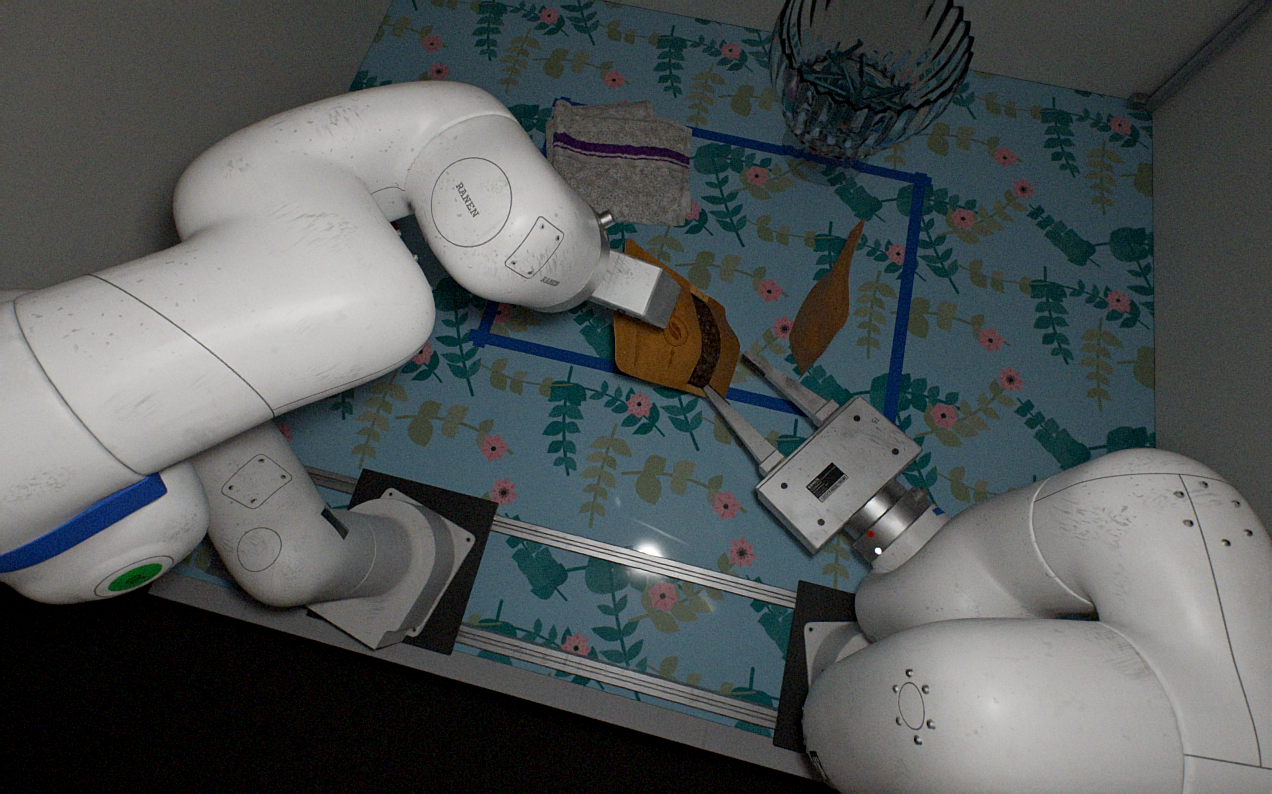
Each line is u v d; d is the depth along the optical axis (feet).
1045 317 2.711
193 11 2.169
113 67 1.945
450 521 2.345
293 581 1.445
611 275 1.274
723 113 3.053
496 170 0.908
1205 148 2.642
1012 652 0.819
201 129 2.312
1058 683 0.781
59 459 0.661
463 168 0.917
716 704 2.191
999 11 2.816
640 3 3.239
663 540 2.419
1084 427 2.557
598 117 2.922
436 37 3.205
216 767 4.707
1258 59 2.472
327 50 2.879
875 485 1.737
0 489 0.639
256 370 0.757
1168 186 2.811
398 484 2.402
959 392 2.605
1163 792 0.745
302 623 2.337
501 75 3.128
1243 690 0.773
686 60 3.156
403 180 0.998
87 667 4.924
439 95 0.958
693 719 2.234
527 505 2.462
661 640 2.307
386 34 3.211
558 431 2.555
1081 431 2.552
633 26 3.226
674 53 3.170
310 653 4.953
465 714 4.816
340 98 0.903
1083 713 0.760
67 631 5.007
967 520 1.323
